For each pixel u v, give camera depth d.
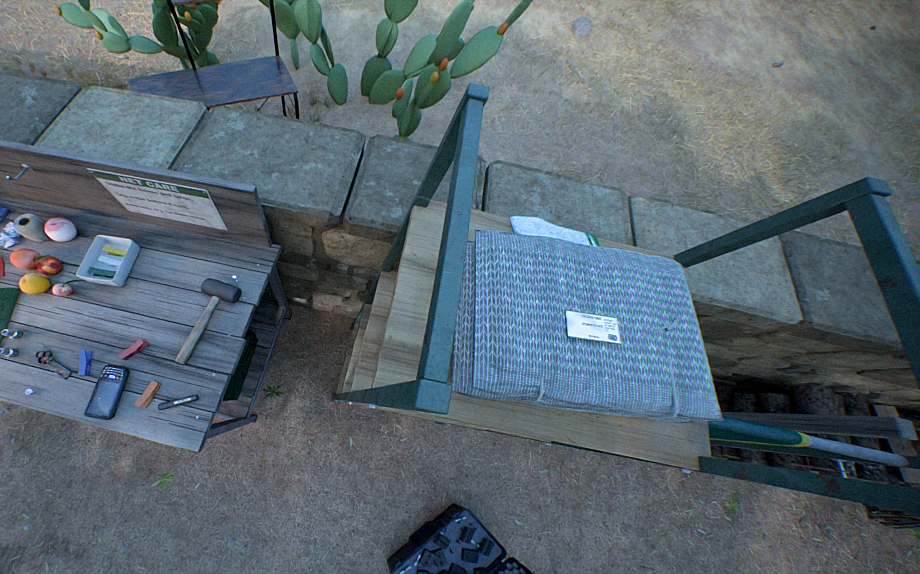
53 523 1.425
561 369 0.429
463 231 0.328
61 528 1.420
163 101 0.984
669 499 1.585
